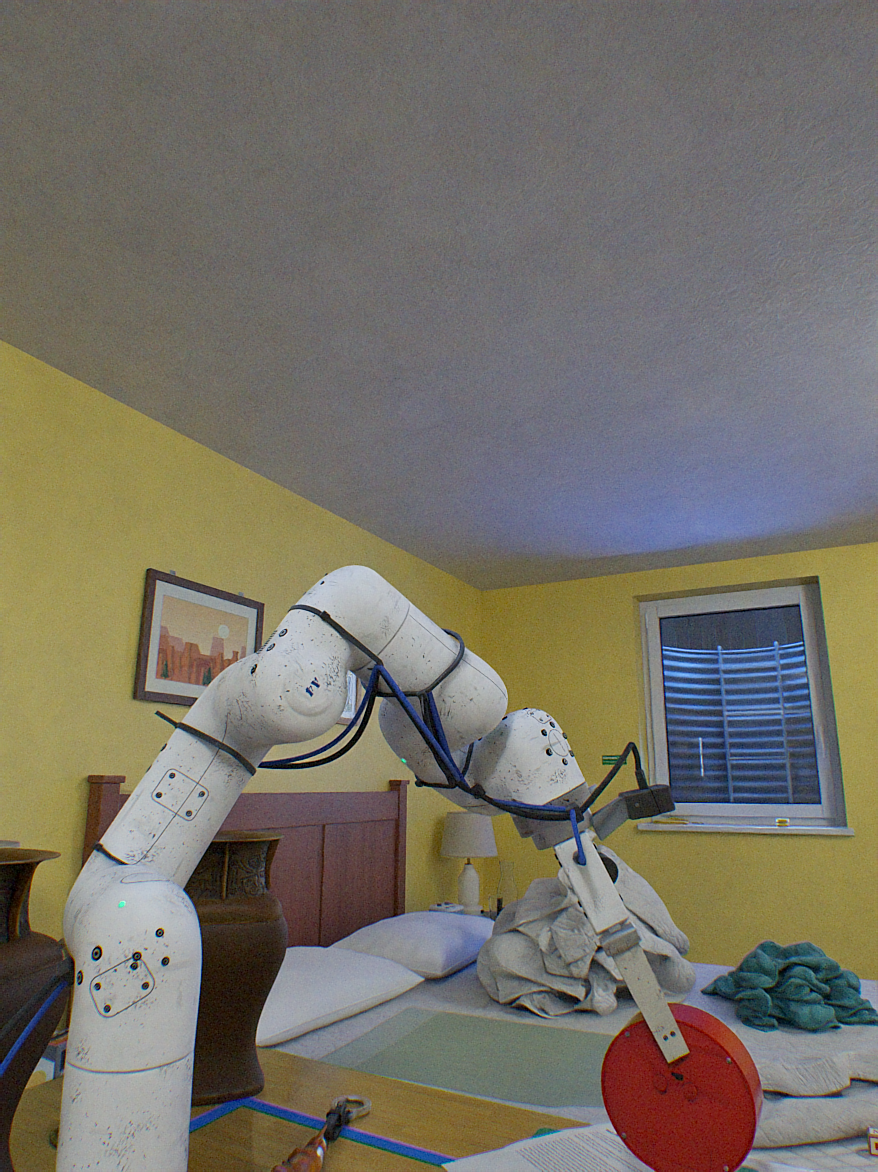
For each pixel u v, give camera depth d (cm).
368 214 147.9
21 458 192.5
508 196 142.9
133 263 162.2
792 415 227.4
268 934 86.1
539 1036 182.5
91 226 150.8
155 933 45.7
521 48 112.9
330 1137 72.6
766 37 110.0
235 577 259.4
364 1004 197.0
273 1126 76.1
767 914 333.6
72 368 204.5
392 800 320.9
